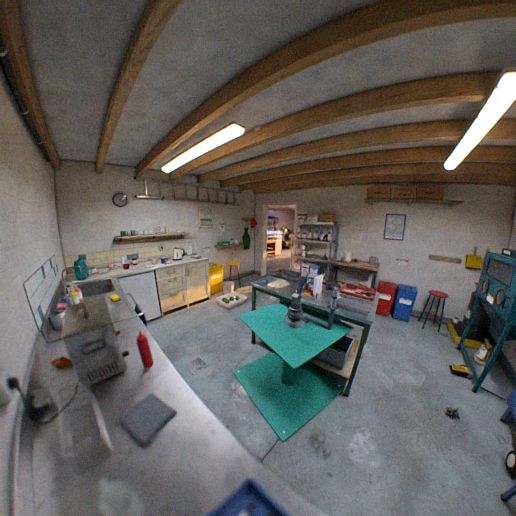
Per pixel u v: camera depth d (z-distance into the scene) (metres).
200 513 0.261
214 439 0.462
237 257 4.655
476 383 1.123
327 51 0.561
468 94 0.556
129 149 1.850
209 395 1.444
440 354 1.736
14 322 0.497
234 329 2.514
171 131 1.527
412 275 2.666
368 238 3.092
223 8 0.461
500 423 0.744
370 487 0.685
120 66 0.685
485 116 0.581
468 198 1.937
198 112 1.190
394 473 0.728
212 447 0.436
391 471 0.746
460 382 1.280
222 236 4.158
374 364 1.761
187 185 3.215
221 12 0.479
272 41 0.636
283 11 0.474
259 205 4.745
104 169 2.184
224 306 3.143
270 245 7.930
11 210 0.603
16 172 0.649
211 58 0.739
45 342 0.734
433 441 0.849
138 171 2.438
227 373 1.717
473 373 1.238
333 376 1.655
